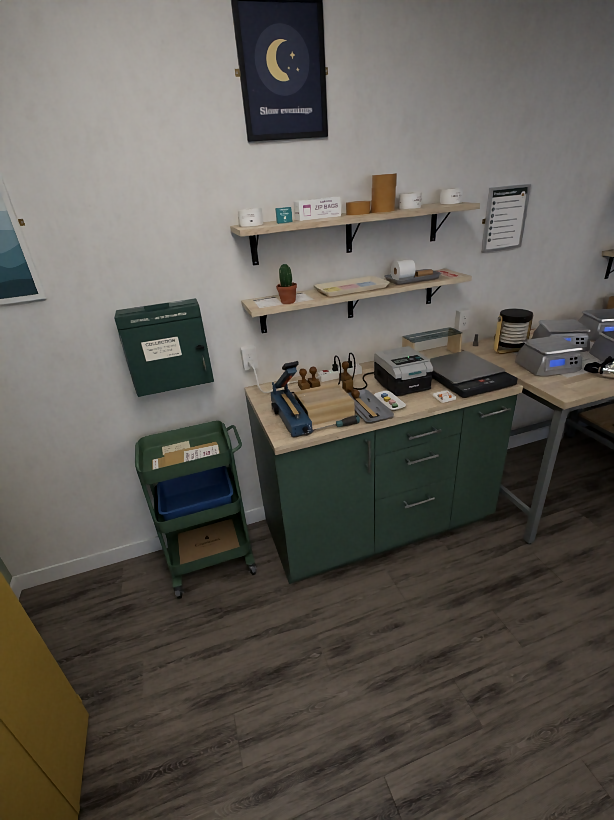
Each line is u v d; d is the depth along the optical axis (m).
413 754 1.511
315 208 1.782
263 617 2.023
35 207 1.576
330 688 1.724
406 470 1.995
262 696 1.716
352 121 1.791
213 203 1.759
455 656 1.799
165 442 2.096
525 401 2.902
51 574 2.281
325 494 1.896
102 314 1.810
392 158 1.910
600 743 1.499
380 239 2.060
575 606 1.957
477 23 1.780
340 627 1.951
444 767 1.472
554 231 2.364
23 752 1.180
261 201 1.815
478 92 1.904
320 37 1.611
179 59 1.521
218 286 1.913
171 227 1.748
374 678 1.745
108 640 1.978
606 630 1.849
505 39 1.842
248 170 1.747
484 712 1.609
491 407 1.992
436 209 1.850
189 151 1.653
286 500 1.838
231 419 2.233
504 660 1.770
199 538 2.286
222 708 1.688
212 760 1.539
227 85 1.600
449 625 1.921
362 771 1.479
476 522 2.454
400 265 2.001
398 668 1.773
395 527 2.152
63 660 1.909
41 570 2.250
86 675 1.842
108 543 2.327
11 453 1.944
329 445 1.780
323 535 2.009
